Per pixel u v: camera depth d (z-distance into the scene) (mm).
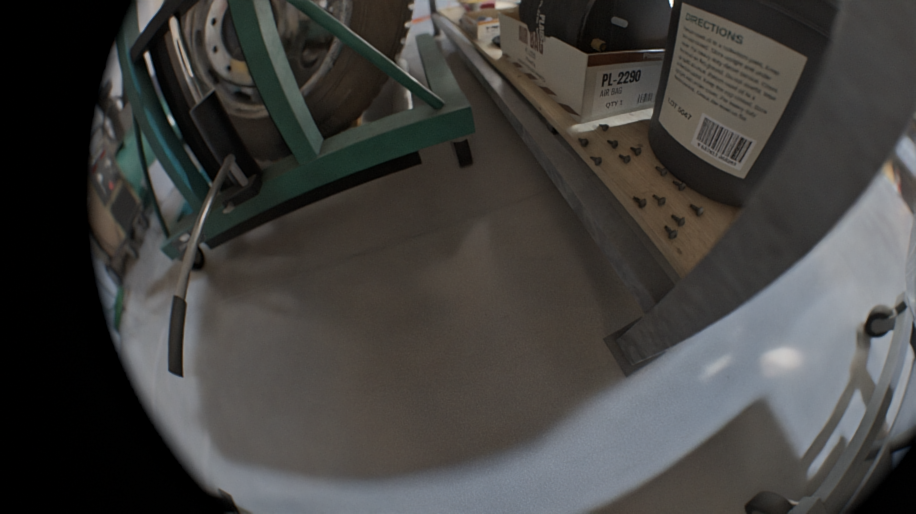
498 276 490
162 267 321
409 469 238
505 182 655
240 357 281
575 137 446
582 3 376
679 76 302
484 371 371
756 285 136
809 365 297
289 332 362
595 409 327
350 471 206
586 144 423
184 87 284
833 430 162
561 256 519
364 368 349
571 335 414
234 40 486
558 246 535
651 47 468
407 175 676
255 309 374
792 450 182
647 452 266
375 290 456
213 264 421
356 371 343
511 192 633
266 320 365
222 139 281
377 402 312
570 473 253
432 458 259
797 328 362
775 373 312
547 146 459
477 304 451
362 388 323
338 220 569
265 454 149
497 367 376
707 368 351
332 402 291
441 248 529
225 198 318
